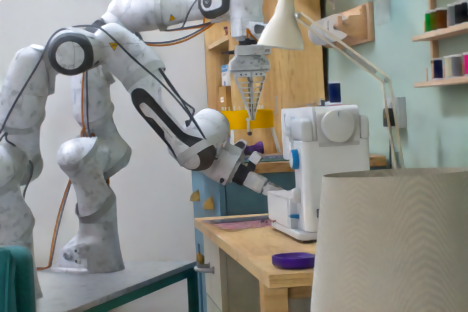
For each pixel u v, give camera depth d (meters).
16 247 2.019
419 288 1.500
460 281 1.516
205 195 3.810
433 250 1.508
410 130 3.318
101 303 3.054
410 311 1.497
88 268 3.557
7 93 3.032
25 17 4.924
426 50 3.130
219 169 3.154
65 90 4.951
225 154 3.163
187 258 5.030
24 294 1.959
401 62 3.369
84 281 3.379
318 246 1.596
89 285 3.291
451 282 1.510
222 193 3.454
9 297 1.836
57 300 3.041
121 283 3.298
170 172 5.012
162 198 5.011
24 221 3.070
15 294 1.942
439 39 3.016
